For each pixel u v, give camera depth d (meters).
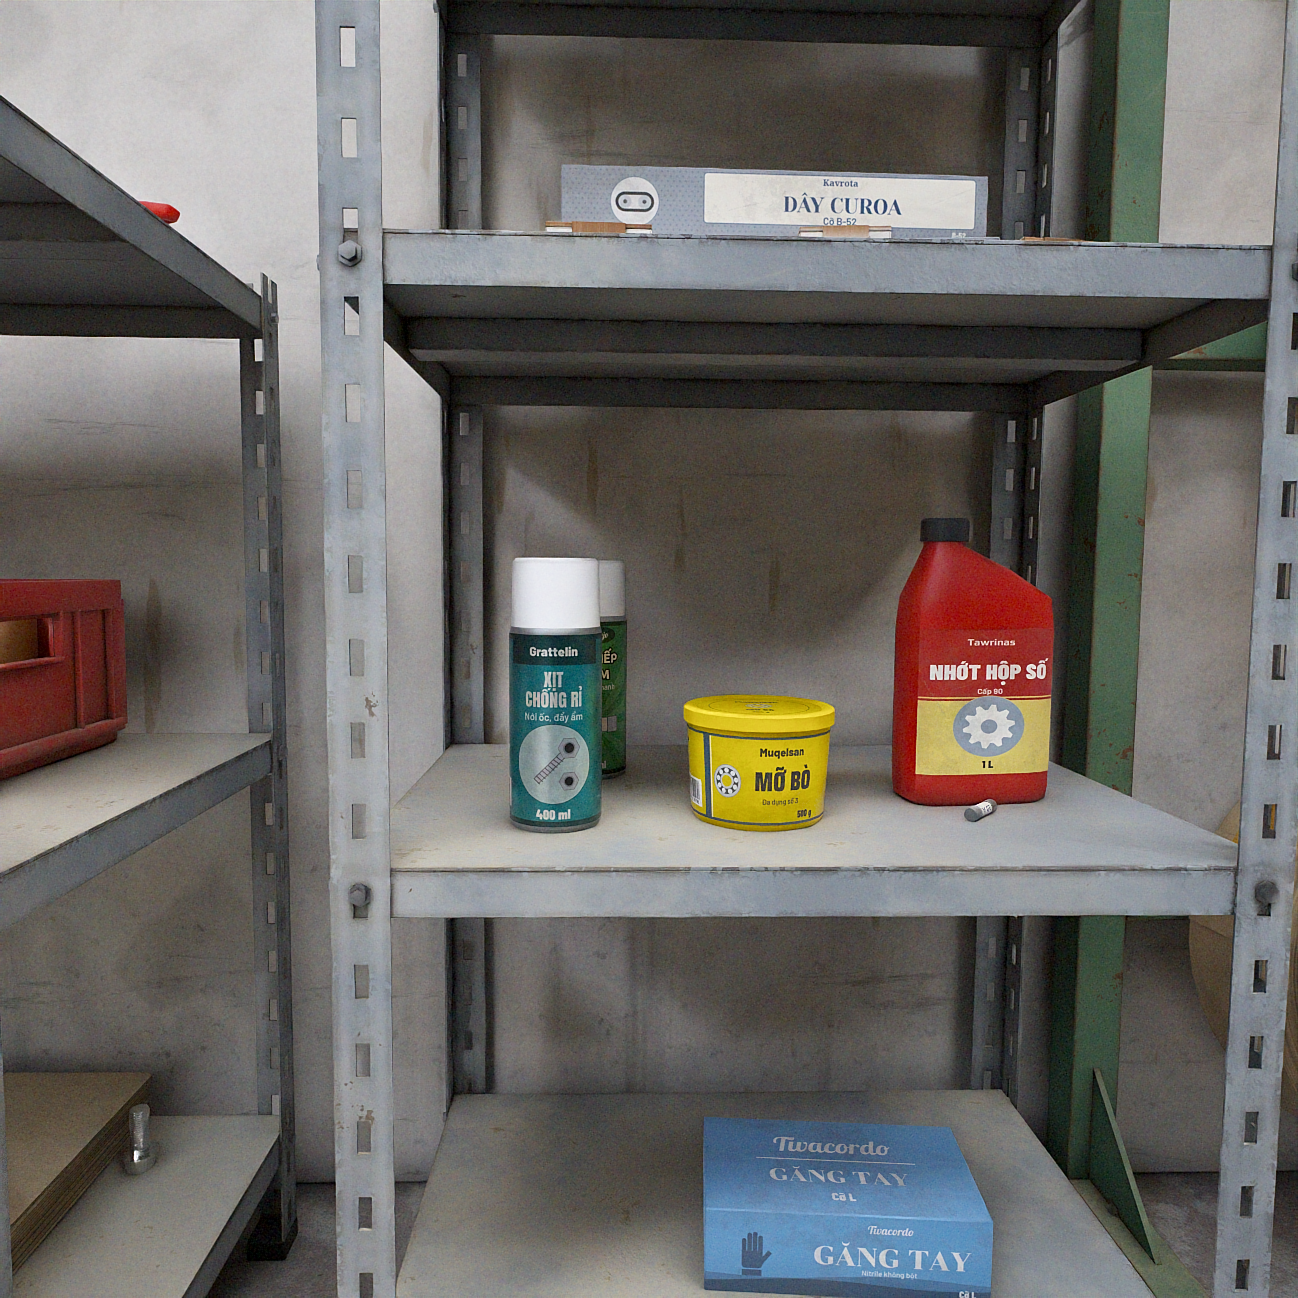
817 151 0.944
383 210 0.936
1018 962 0.958
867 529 0.975
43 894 0.520
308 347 0.944
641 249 0.536
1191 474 0.981
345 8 0.518
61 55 0.916
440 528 0.962
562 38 0.929
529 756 0.630
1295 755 0.568
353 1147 0.568
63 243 0.623
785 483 0.969
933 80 0.943
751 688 0.984
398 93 0.928
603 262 0.535
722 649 0.980
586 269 0.535
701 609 0.976
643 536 0.968
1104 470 0.902
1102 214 0.899
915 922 1.009
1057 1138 0.979
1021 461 0.947
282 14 0.919
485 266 0.534
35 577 0.953
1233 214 0.962
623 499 0.965
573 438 0.959
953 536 0.705
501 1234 0.773
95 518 0.950
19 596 0.693
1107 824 0.667
